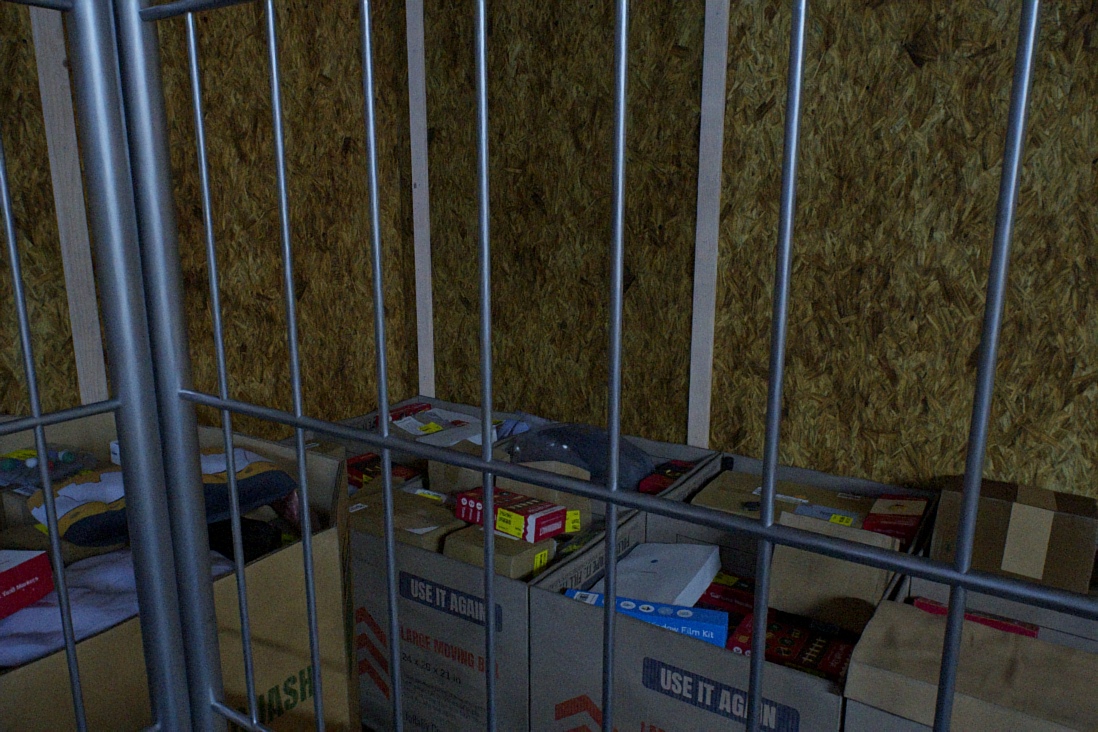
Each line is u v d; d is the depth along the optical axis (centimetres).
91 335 214.9
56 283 207.7
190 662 49.0
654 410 263.4
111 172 40.8
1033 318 199.6
